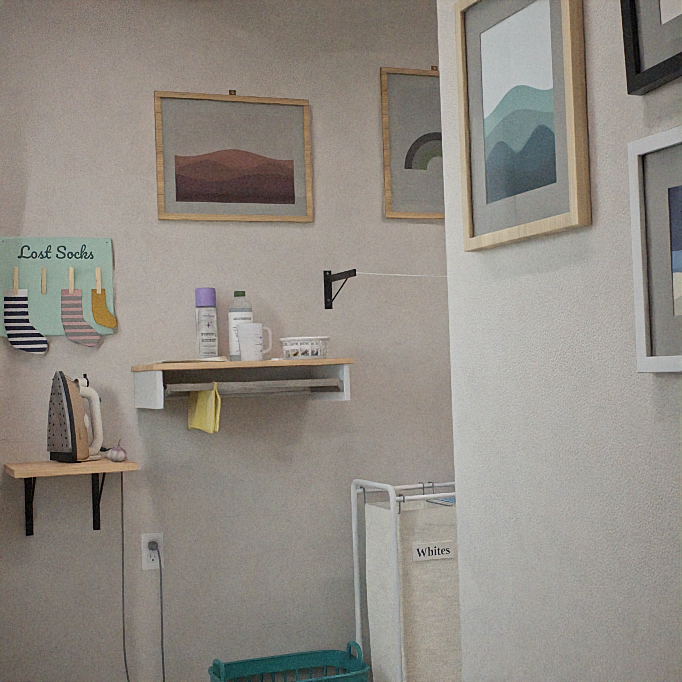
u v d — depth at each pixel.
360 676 3.439
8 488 3.393
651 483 1.488
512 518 1.822
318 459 3.764
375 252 3.868
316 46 3.816
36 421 3.431
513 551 1.822
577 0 1.601
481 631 1.927
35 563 3.414
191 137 3.635
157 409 3.570
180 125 3.623
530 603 1.777
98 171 3.528
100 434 3.397
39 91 3.470
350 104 3.854
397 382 3.881
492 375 1.872
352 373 3.820
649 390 1.487
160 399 3.256
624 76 1.521
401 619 3.470
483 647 1.922
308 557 3.738
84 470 3.173
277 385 3.391
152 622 3.539
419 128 3.939
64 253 3.464
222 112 3.676
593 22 1.584
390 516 3.443
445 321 3.958
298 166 3.767
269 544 3.690
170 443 3.581
